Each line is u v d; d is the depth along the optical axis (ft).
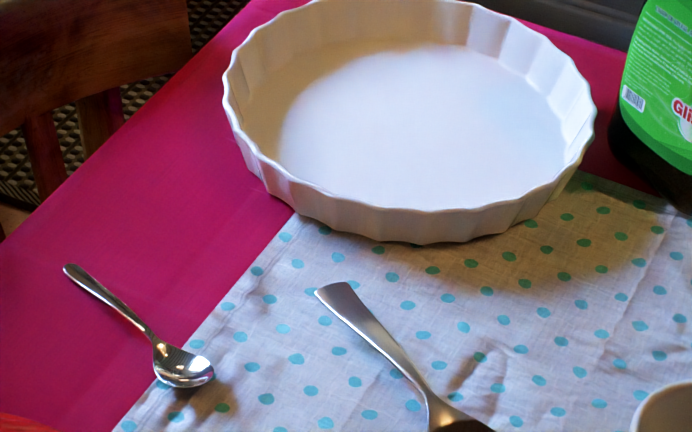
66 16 3.823
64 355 3.182
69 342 3.210
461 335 3.299
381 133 3.755
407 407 3.138
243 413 3.098
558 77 3.878
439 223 3.430
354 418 3.106
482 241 3.524
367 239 3.503
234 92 3.741
